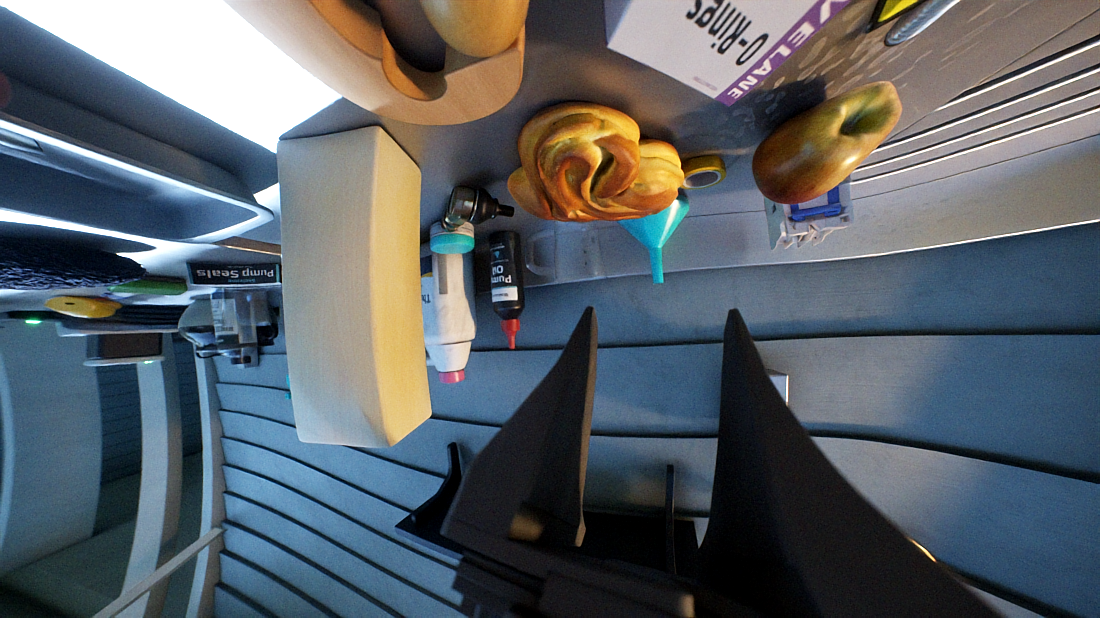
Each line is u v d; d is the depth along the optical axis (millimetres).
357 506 762
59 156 171
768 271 351
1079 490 278
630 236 403
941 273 287
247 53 106
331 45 85
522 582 54
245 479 1115
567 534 100
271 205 213
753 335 370
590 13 95
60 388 2040
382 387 150
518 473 66
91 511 2127
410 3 89
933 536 309
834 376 324
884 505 316
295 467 914
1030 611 294
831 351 322
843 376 320
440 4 65
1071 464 283
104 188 195
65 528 2090
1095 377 271
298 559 948
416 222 201
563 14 95
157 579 1056
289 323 148
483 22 68
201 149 154
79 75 127
